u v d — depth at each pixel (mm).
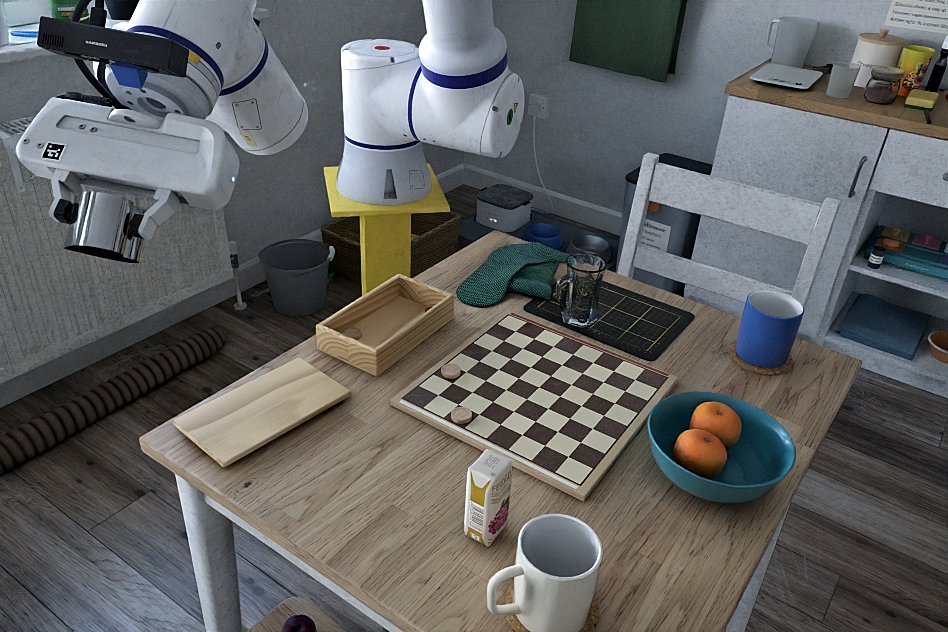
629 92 2989
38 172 765
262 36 870
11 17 1997
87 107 764
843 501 2012
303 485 937
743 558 880
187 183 728
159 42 686
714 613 816
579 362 1165
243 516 910
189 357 2296
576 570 810
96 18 704
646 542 891
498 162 3485
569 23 3018
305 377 1091
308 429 1022
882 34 2322
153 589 1678
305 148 2749
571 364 1159
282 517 894
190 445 986
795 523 1938
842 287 2440
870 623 1706
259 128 918
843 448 2187
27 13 2024
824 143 2260
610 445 1011
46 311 2021
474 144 1448
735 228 2519
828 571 1818
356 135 1540
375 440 1011
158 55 686
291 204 2788
